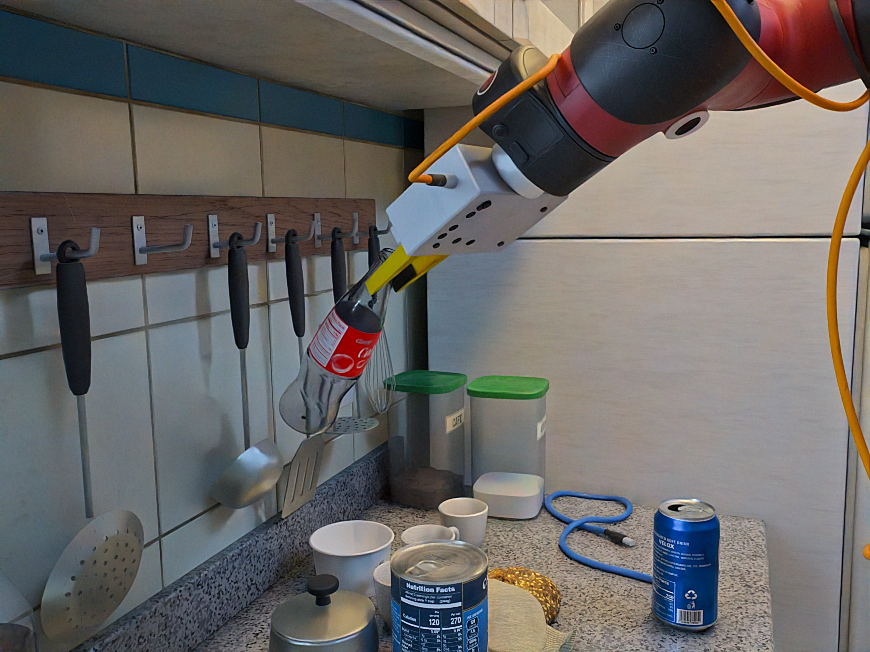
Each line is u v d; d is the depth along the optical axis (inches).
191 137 30.56
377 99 42.07
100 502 26.89
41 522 24.67
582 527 41.59
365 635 27.23
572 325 45.98
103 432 26.88
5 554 23.53
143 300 28.51
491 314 47.62
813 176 40.58
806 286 41.39
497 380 44.91
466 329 48.31
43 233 23.67
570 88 21.31
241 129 33.54
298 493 36.07
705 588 31.09
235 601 33.33
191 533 31.42
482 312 47.80
